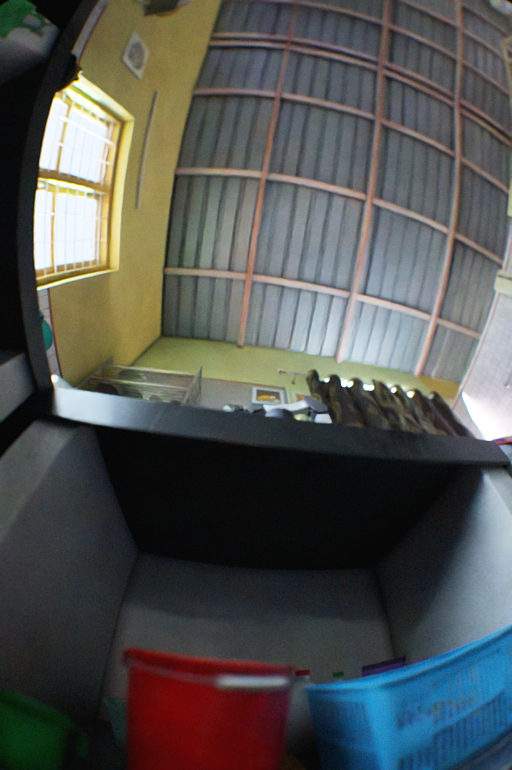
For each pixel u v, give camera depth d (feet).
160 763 0.322
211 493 2.301
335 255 8.733
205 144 6.606
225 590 2.859
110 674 1.595
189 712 0.562
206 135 6.403
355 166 6.943
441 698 0.926
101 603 1.873
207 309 9.787
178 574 2.937
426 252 8.372
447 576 1.888
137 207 5.488
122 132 3.661
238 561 3.079
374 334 10.143
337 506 2.401
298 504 2.374
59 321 3.962
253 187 7.552
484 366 6.275
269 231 8.394
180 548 2.940
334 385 7.430
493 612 1.168
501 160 5.346
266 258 8.926
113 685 1.490
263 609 2.693
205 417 1.855
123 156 4.073
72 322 4.390
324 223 8.200
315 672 1.990
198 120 6.020
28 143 0.685
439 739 0.338
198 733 0.481
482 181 6.307
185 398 4.930
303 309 9.753
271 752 0.469
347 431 1.945
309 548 2.869
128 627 2.167
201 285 9.313
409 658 1.827
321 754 0.652
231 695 0.660
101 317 5.498
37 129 0.668
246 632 2.406
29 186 0.921
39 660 0.788
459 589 1.665
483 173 5.934
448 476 2.224
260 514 2.465
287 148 6.745
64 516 1.477
